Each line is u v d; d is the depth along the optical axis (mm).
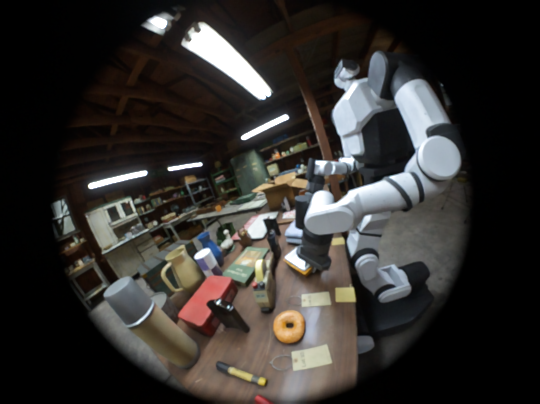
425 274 448
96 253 1767
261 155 3817
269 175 4126
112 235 1963
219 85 1606
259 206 1624
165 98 1402
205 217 2111
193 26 425
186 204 4184
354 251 528
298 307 327
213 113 2289
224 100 2708
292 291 389
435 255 685
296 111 3192
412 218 1234
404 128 303
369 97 294
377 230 475
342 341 198
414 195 168
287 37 988
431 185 145
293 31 929
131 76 863
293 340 230
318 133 1264
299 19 844
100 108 1574
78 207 1586
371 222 451
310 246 332
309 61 1644
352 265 531
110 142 1504
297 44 1026
